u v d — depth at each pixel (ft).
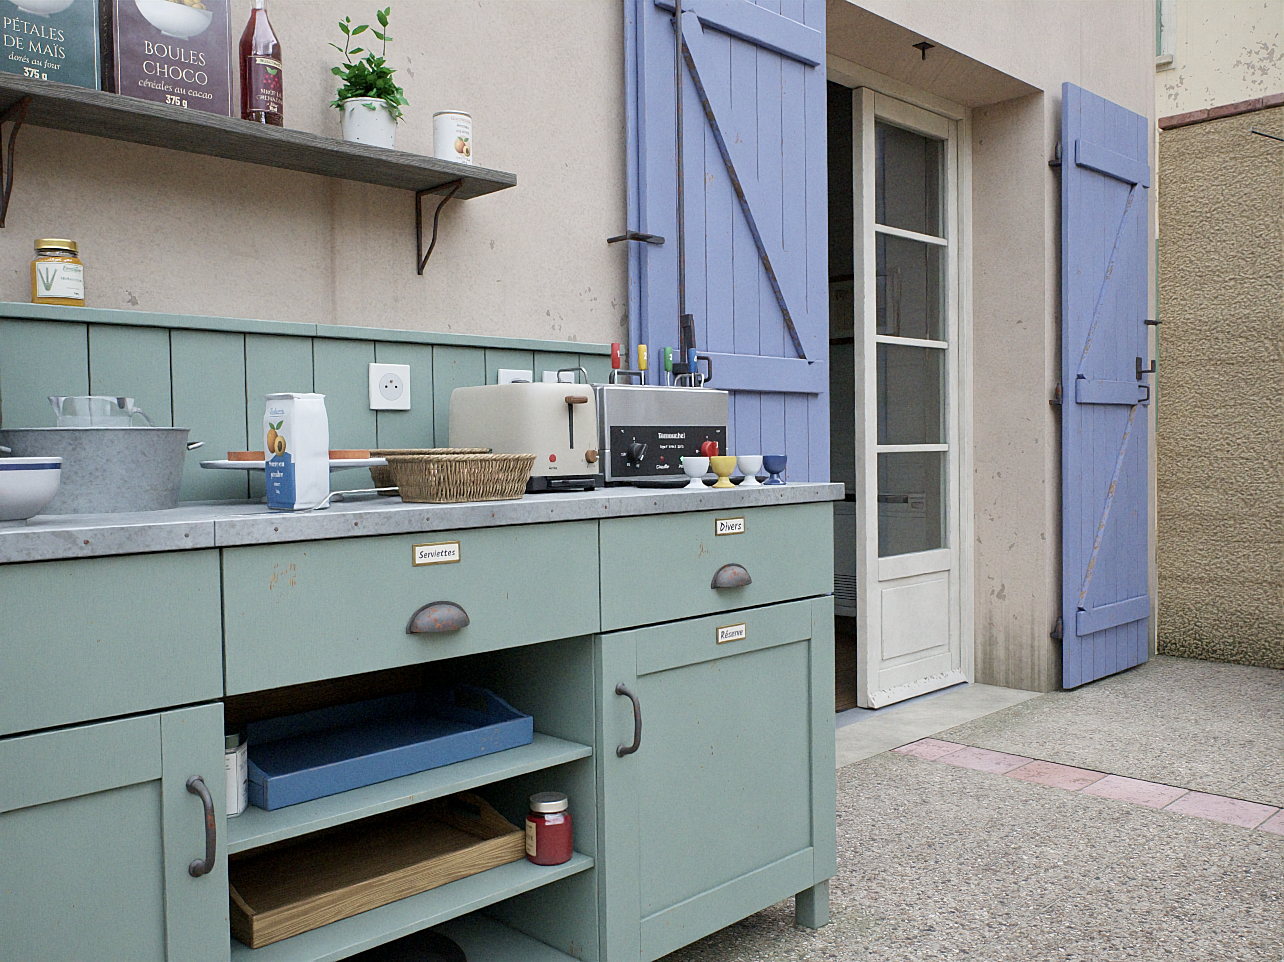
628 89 8.551
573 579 5.676
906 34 11.696
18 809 3.923
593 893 5.926
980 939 7.092
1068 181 13.651
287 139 6.170
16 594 3.885
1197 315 15.752
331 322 7.005
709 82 8.954
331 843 6.110
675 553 6.197
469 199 7.725
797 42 9.762
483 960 6.041
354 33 6.798
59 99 5.369
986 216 14.253
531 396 6.268
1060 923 7.308
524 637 5.460
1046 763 10.930
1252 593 15.367
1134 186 14.870
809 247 10.045
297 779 4.991
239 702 6.155
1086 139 13.966
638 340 8.659
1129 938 7.074
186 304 6.369
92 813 4.095
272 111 6.279
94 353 5.656
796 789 7.033
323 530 4.660
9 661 3.873
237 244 6.573
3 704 3.861
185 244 6.360
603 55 8.578
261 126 6.065
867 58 12.410
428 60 7.477
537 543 5.509
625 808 5.954
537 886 5.640
